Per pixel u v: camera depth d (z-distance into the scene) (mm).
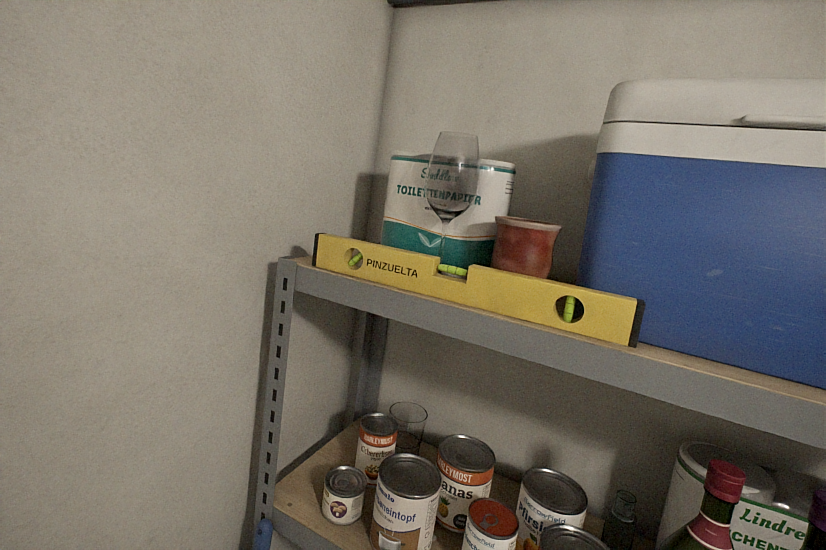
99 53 455
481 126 862
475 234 685
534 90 811
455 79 881
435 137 910
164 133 533
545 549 569
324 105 791
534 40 805
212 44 569
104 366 519
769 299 435
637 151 479
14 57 395
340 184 879
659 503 757
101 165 476
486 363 889
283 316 684
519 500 695
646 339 491
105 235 493
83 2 434
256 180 679
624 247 494
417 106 924
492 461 756
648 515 766
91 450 524
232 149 628
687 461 627
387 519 644
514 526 611
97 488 539
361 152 926
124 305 528
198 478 684
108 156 481
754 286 440
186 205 578
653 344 489
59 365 475
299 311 835
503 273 535
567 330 505
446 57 887
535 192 821
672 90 462
